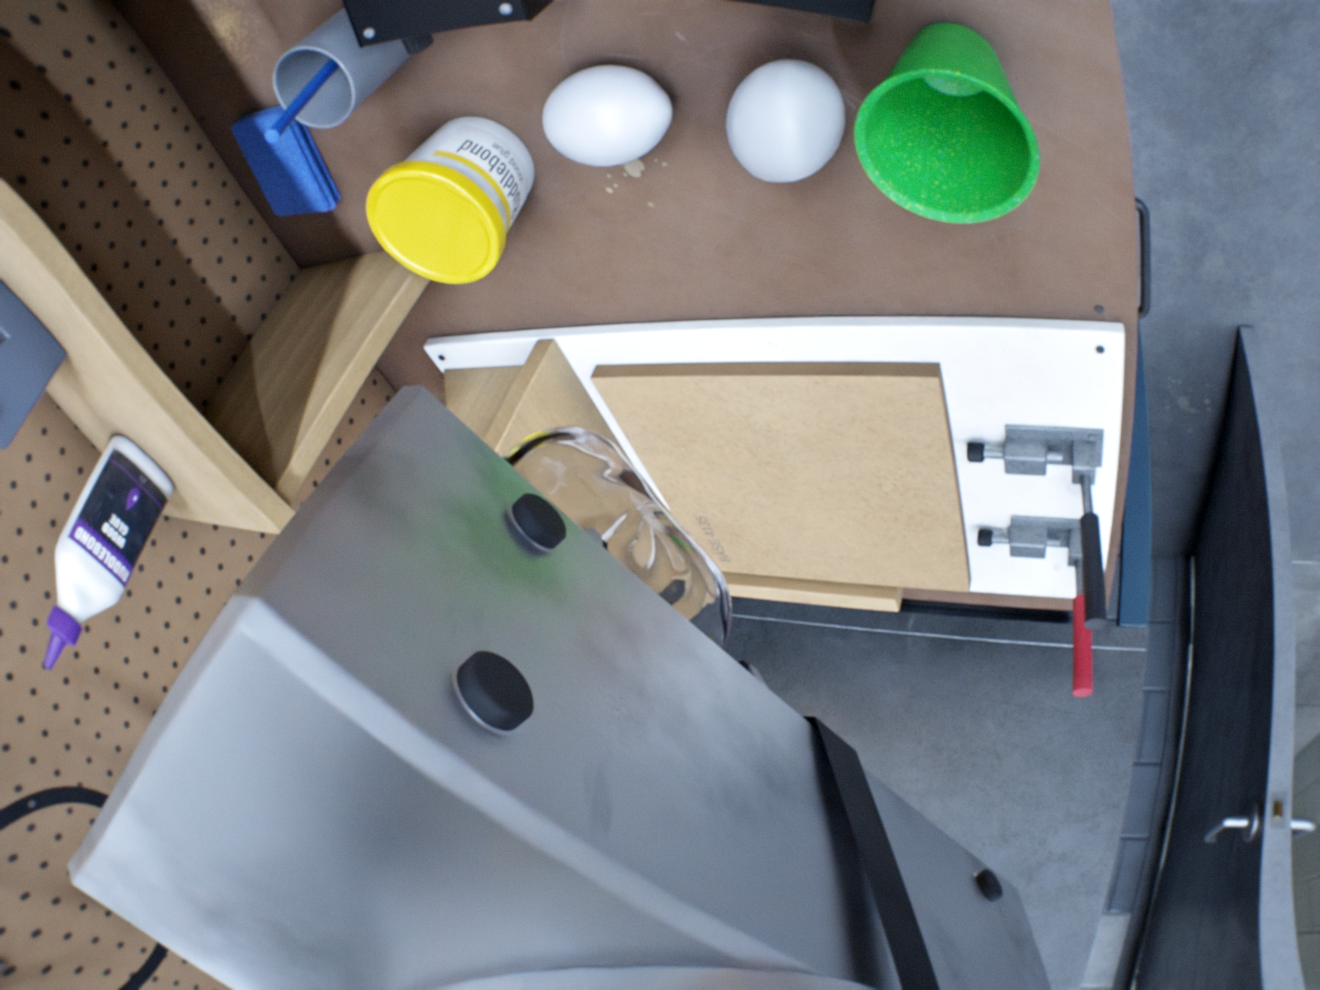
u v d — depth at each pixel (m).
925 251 0.512
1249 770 0.986
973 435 0.626
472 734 0.055
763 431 0.680
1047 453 0.594
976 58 0.325
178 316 0.601
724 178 0.516
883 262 0.532
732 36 0.422
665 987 0.056
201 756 0.051
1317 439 1.454
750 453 0.711
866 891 0.082
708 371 0.647
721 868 0.066
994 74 0.321
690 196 0.537
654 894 0.057
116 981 0.504
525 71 0.481
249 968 0.064
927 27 0.368
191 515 0.565
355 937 0.059
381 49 0.429
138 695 0.571
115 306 0.536
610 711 0.071
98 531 0.449
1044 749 0.814
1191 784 1.463
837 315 0.587
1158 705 1.818
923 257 0.517
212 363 0.642
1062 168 0.419
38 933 0.455
